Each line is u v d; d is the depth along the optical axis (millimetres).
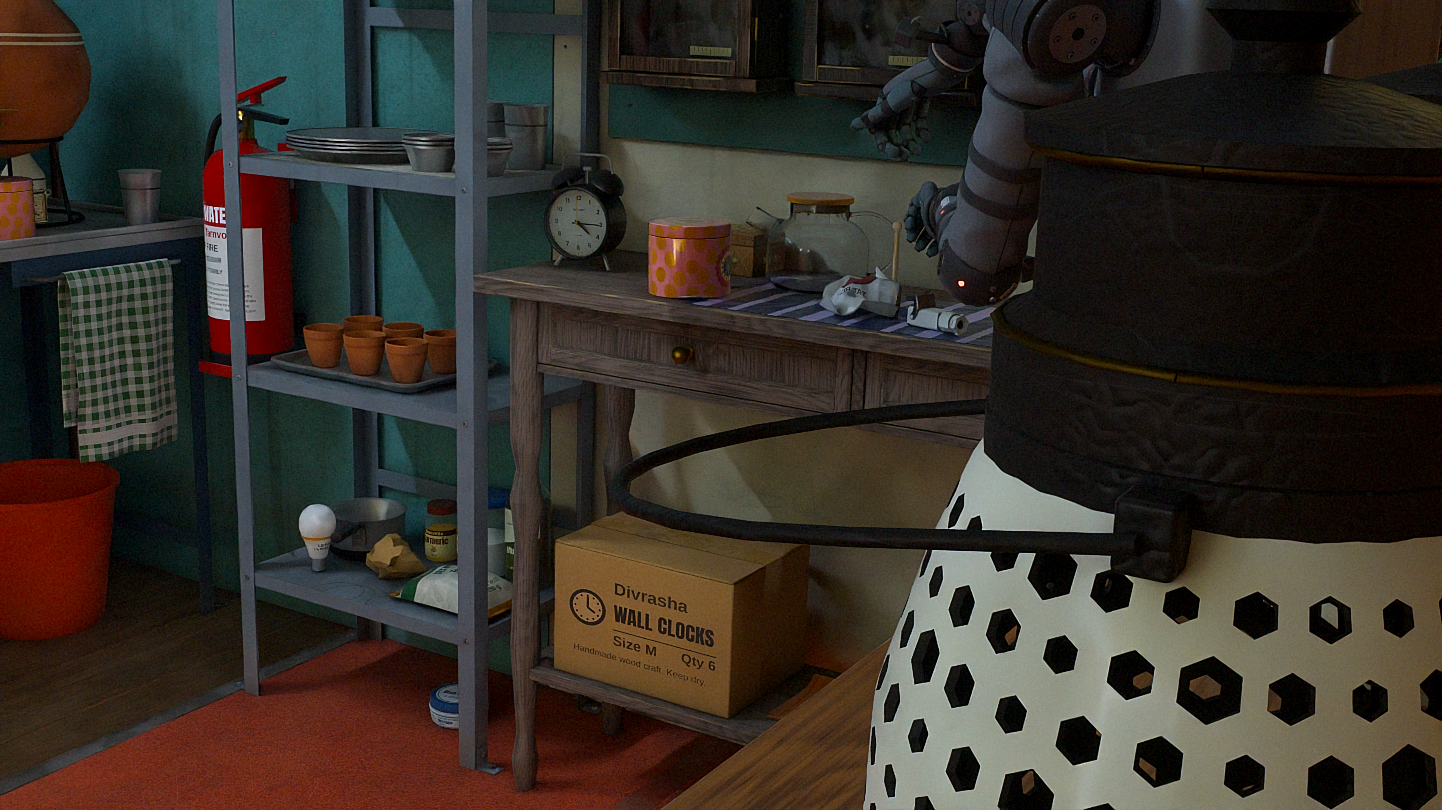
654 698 2261
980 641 214
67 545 2857
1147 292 201
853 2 2195
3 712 2601
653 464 282
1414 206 191
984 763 210
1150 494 195
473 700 2433
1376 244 192
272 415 2998
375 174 2340
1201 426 195
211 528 3150
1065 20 1317
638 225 2485
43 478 3057
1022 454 216
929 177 2216
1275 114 195
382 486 2882
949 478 2287
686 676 2224
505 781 2430
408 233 2736
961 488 233
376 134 2632
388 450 2858
